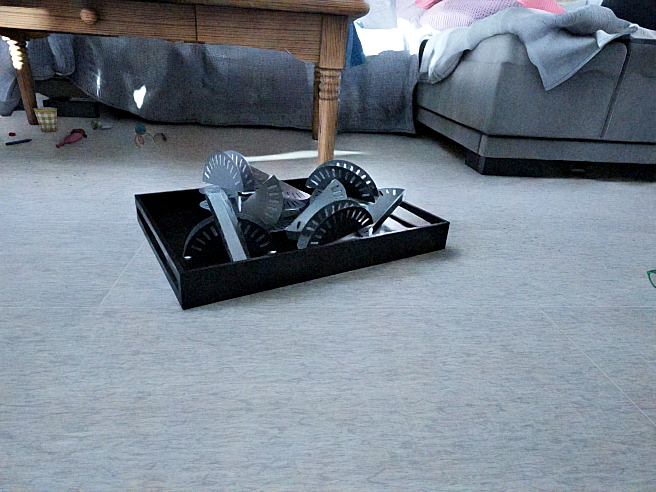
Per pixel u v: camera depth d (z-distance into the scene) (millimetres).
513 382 497
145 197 846
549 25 1159
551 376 511
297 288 660
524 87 1245
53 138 1481
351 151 1602
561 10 2120
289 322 577
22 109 1854
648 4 1590
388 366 508
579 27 1190
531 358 539
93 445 385
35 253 709
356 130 1966
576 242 909
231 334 545
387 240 742
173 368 482
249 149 1522
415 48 1850
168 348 512
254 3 946
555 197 1213
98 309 576
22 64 1573
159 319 564
